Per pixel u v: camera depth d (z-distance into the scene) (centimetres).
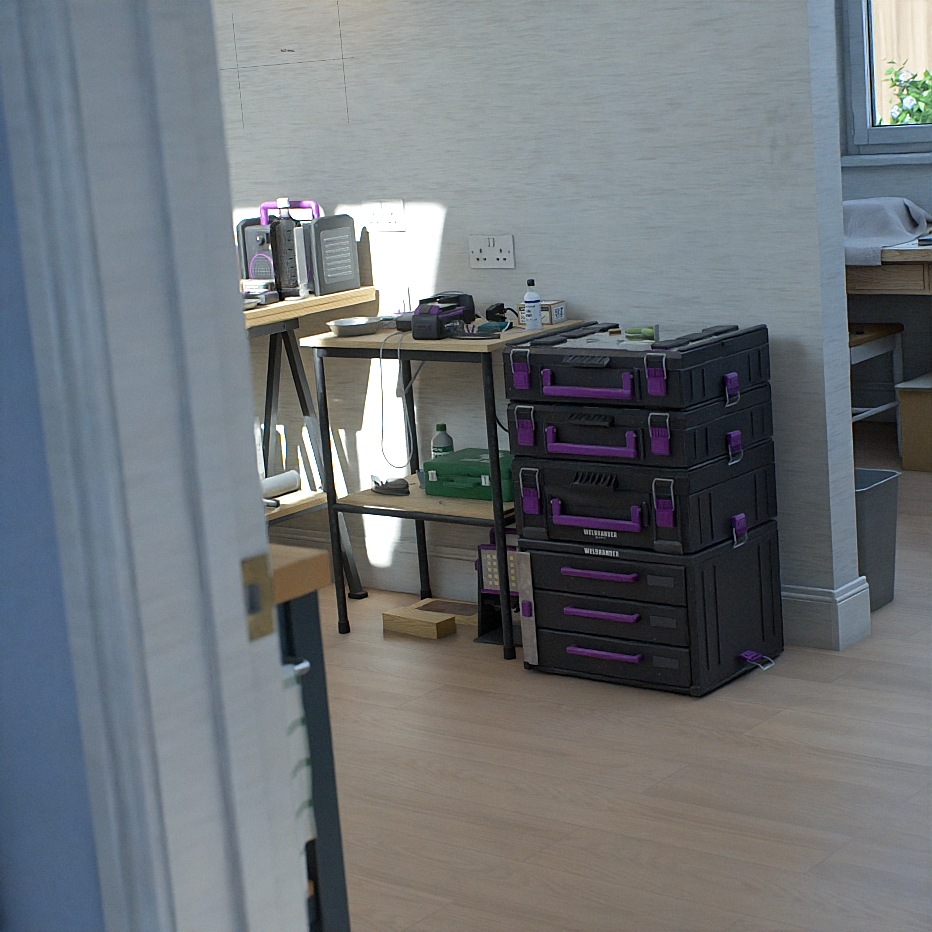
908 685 443.1
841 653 470.0
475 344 470.8
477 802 394.1
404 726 443.4
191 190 155.6
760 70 455.5
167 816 159.4
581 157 491.6
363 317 513.9
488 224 514.2
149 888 160.5
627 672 455.6
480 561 502.0
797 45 448.3
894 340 671.8
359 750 430.1
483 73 505.3
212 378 158.6
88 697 159.3
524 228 507.1
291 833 170.7
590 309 499.3
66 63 147.6
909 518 594.3
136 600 155.8
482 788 401.5
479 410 528.8
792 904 335.9
